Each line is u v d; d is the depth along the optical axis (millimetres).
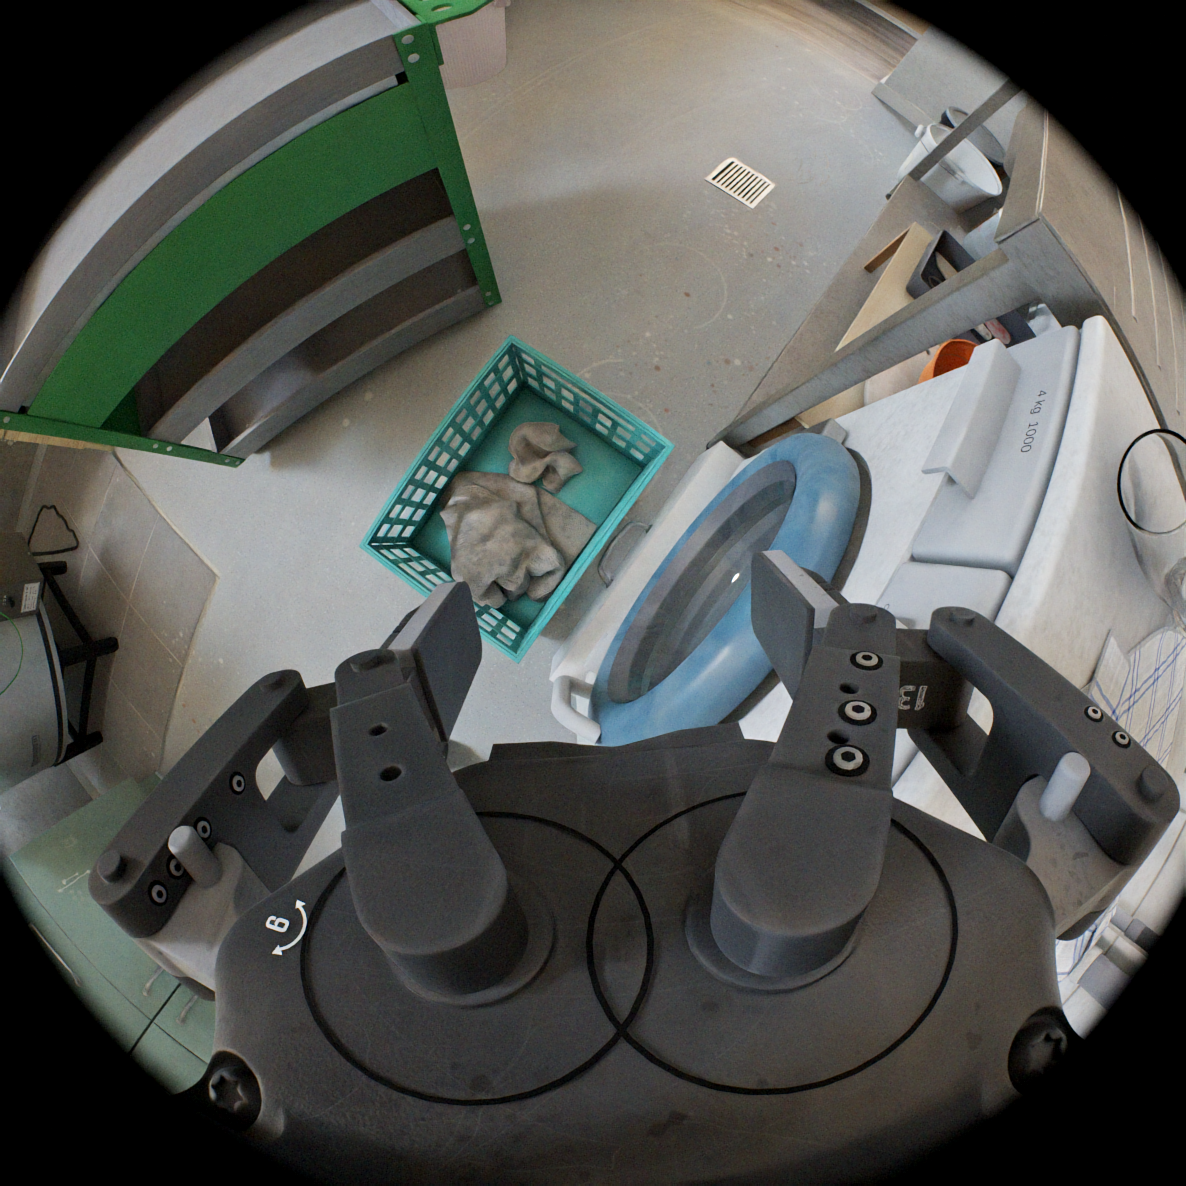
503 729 1051
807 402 564
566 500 1005
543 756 57
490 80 851
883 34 819
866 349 391
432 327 854
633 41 845
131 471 919
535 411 982
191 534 957
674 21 828
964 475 199
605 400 750
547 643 1037
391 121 311
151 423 583
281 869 59
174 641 981
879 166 941
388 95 269
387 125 315
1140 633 146
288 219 375
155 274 295
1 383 183
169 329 394
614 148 913
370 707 57
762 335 992
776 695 288
